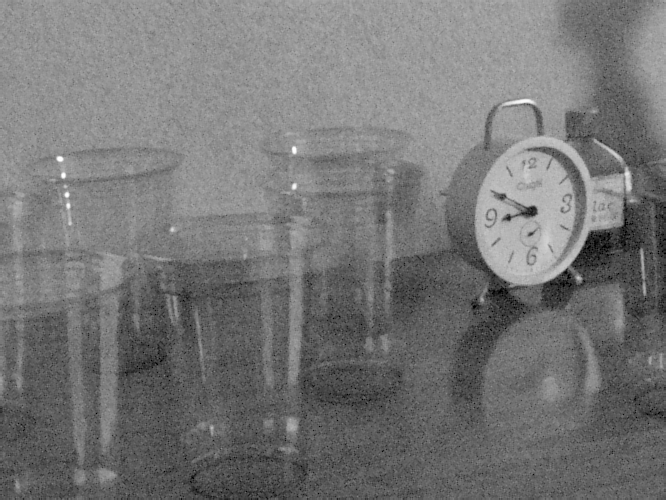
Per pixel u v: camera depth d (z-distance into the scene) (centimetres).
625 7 126.0
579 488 75.8
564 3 123.8
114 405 90.4
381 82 119.0
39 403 91.3
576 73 125.5
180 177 114.3
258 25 114.3
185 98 113.3
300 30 115.7
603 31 125.7
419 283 112.1
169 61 112.3
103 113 111.1
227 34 113.6
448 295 108.9
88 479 79.8
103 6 109.7
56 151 110.4
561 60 124.7
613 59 126.6
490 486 76.5
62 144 110.4
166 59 112.2
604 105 127.1
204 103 113.9
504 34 122.3
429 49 120.0
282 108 116.3
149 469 80.7
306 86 116.7
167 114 113.0
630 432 82.5
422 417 86.1
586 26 125.0
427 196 122.4
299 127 117.1
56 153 110.4
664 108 129.4
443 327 101.8
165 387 93.0
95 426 87.2
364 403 88.7
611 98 127.2
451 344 98.3
